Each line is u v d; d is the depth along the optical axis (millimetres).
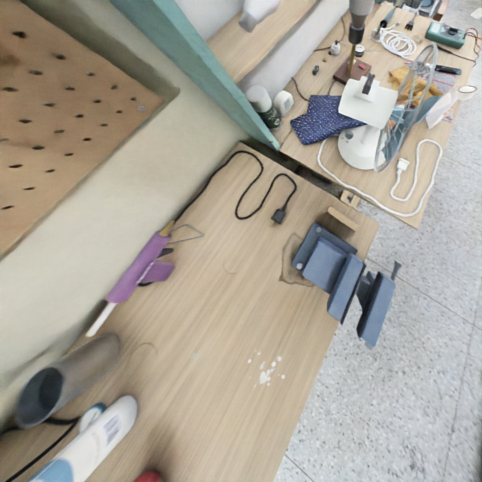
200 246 444
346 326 1056
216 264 430
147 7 170
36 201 221
